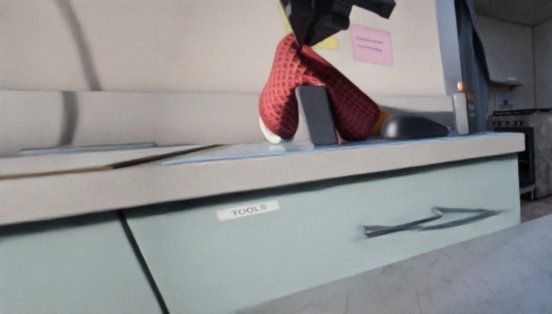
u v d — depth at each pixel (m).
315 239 0.306
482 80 0.906
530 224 0.331
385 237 0.355
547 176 2.665
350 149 0.294
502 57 4.030
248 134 0.461
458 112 0.405
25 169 0.194
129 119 0.383
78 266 0.211
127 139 0.385
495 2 3.336
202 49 0.424
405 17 0.598
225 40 0.438
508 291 0.206
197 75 0.426
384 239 0.354
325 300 0.204
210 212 0.251
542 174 2.611
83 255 0.211
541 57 4.255
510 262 0.247
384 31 0.576
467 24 0.763
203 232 0.250
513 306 0.189
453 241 0.421
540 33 4.172
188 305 0.252
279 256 0.288
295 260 0.298
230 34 0.440
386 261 0.361
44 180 0.183
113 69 0.377
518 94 4.334
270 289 0.288
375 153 0.309
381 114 0.522
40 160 0.257
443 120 0.676
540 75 4.354
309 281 0.309
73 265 0.209
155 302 0.239
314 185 0.297
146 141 0.395
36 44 0.340
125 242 0.223
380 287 0.217
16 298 0.196
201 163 0.227
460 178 0.410
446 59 0.670
